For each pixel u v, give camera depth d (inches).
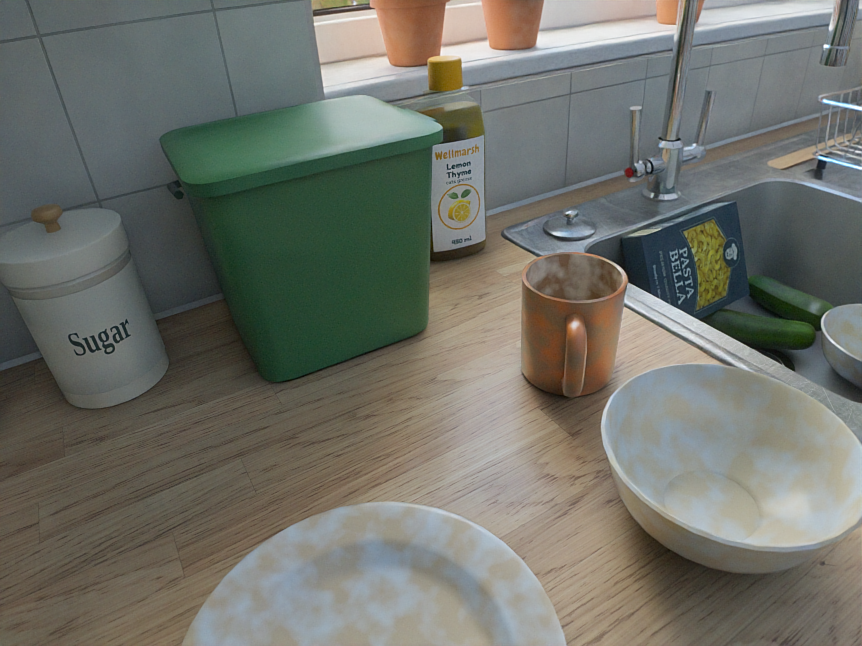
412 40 27.61
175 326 24.26
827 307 30.45
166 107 21.49
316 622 12.43
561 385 18.05
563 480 16.20
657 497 15.00
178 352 22.64
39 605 13.77
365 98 22.45
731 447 15.87
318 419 18.94
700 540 11.71
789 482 14.62
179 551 14.96
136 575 14.40
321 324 19.96
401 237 19.73
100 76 19.92
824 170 35.24
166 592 13.97
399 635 12.09
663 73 34.05
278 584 12.86
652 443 16.07
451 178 25.22
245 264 17.48
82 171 20.97
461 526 13.65
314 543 13.60
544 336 18.06
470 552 13.14
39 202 20.67
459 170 25.17
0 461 18.07
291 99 23.76
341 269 19.21
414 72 27.28
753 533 14.04
